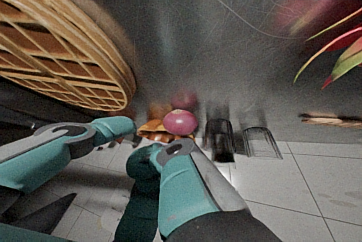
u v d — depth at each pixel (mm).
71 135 51
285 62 97
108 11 77
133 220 54
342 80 107
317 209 239
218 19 74
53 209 398
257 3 65
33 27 70
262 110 178
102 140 66
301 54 89
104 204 392
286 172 296
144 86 155
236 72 113
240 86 132
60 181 534
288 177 288
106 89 126
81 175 517
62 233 371
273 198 271
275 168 309
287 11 67
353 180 250
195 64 110
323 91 123
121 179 435
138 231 51
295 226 233
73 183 500
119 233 51
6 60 100
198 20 76
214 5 68
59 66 101
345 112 156
